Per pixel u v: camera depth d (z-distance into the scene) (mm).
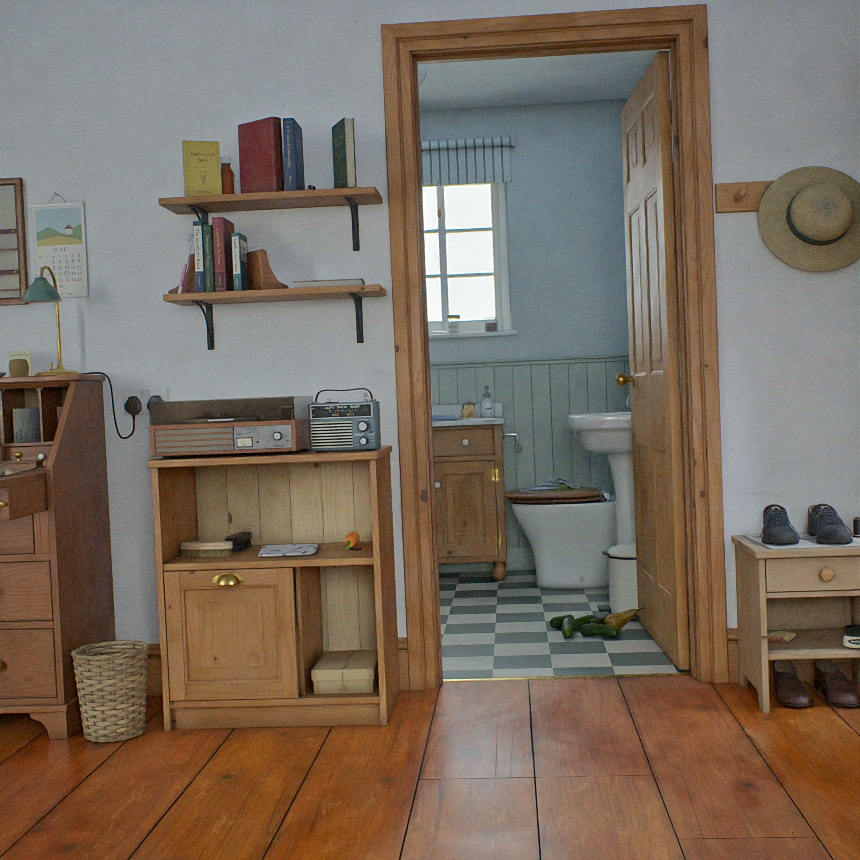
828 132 3600
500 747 3093
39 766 3095
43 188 3775
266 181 3582
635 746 3054
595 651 4170
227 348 3754
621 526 4914
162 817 2681
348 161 3516
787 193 3571
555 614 4885
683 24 3607
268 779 2912
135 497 3793
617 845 2399
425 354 3757
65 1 3747
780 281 3627
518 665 4006
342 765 2997
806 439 3640
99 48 3745
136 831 2592
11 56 3766
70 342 3788
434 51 3673
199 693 3369
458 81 5540
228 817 2657
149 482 3788
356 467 3704
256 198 3528
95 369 3786
